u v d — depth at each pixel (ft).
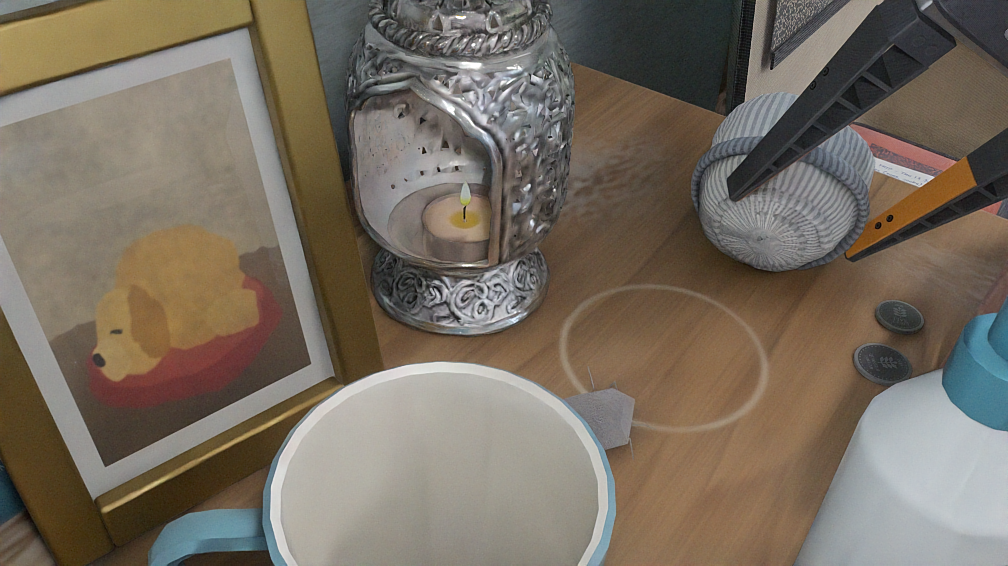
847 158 1.307
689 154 1.637
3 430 0.829
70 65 0.756
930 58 1.007
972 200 1.239
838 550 0.767
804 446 1.114
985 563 0.677
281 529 0.636
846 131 1.352
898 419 0.697
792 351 1.246
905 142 3.018
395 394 0.767
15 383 0.821
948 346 1.264
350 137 1.105
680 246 1.422
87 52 0.762
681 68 2.838
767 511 1.037
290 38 0.878
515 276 1.268
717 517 1.028
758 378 1.203
